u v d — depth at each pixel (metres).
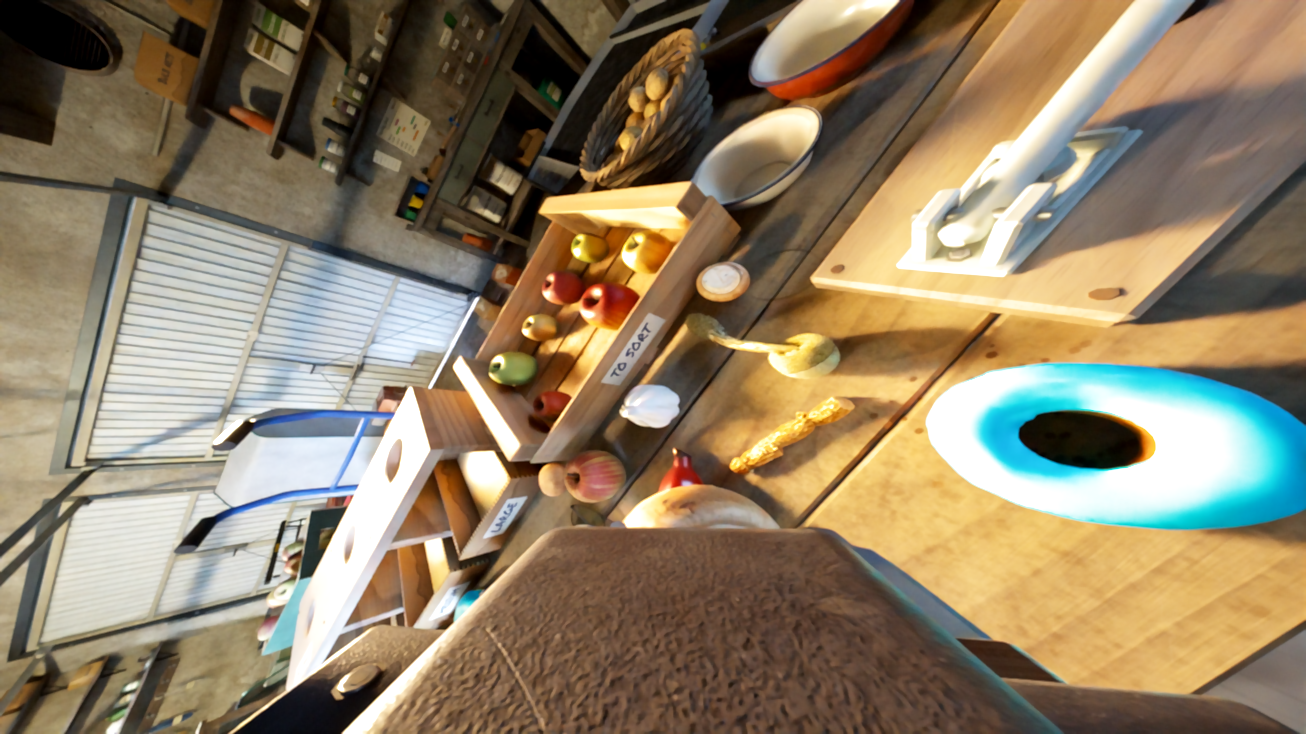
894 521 0.189
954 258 0.183
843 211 0.260
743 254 0.314
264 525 3.381
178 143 1.825
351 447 0.835
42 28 1.466
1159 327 0.147
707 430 0.287
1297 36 0.134
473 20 2.068
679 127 0.366
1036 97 0.185
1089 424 0.153
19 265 1.755
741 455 0.261
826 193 0.274
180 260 2.099
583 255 0.447
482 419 0.471
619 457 0.350
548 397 0.388
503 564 0.439
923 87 0.245
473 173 2.257
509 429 0.341
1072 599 0.143
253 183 2.055
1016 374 0.152
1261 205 0.139
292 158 2.089
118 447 2.421
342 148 2.068
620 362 0.326
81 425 2.220
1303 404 0.122
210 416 2.629
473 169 2.244
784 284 0.284
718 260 0.334
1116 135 0.148
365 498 0.487
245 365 2.551
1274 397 0.126
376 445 1.862
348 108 1.991
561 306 0.517
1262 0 0.142
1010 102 0.192
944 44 0.244
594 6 1.895
